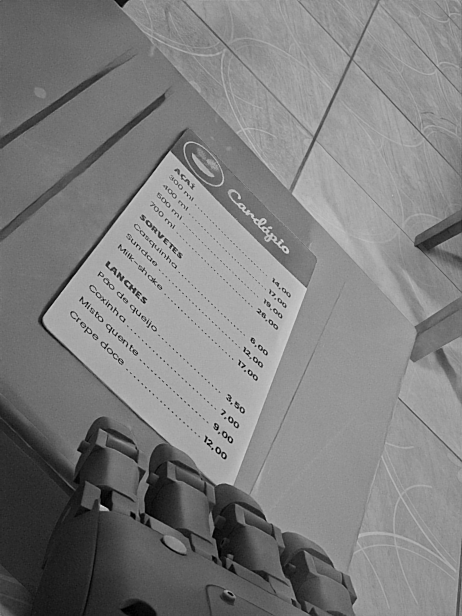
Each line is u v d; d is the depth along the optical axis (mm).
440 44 2849
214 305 503
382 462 1437
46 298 422
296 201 630
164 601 175
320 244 620
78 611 169
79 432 393
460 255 2081
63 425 389
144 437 417
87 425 398
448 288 1941
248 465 454
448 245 2066
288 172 1737
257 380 492
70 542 196
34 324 409
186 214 531
